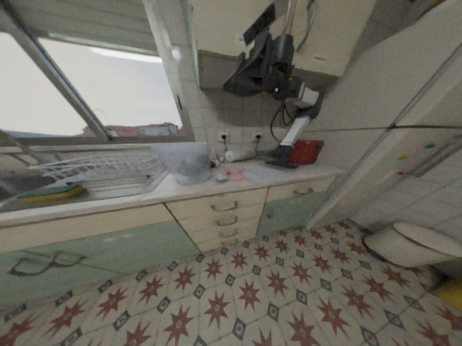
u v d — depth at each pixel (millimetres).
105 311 542
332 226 1027
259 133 822
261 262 743
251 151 753
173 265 732
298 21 342
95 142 652
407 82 375
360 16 375
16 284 412
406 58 368
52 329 493
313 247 837
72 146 579
